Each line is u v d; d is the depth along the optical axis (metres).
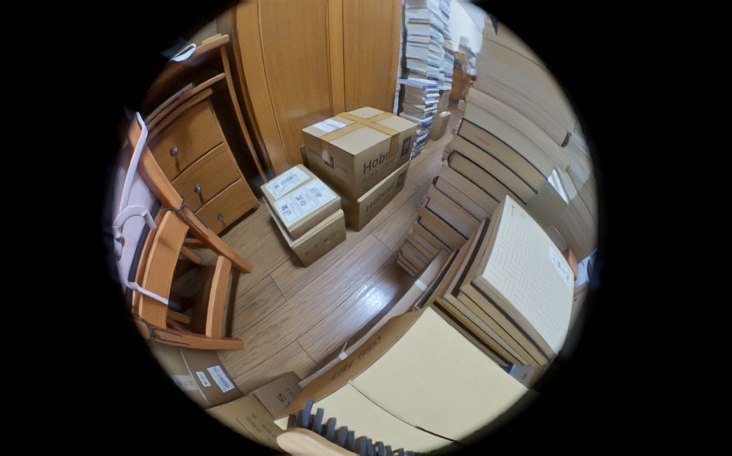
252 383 0.297
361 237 0.657
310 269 0.578
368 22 0.336
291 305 0.497
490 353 0.133
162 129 0.204
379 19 0.337
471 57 2.338
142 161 0.104
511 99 0.102
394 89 0.707
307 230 0.468
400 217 0.713
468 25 1.270
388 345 0.116
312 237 0.481
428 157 0.999
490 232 0.151
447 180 0.261
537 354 0.053
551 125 0.070
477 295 0.116
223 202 0.555
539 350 0.052
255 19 0.143
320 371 0.196
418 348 0.104
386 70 0.591
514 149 0.137
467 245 0.224
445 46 0.551
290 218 0.440
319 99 0.513
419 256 0.462
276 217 0.506
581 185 0.081
